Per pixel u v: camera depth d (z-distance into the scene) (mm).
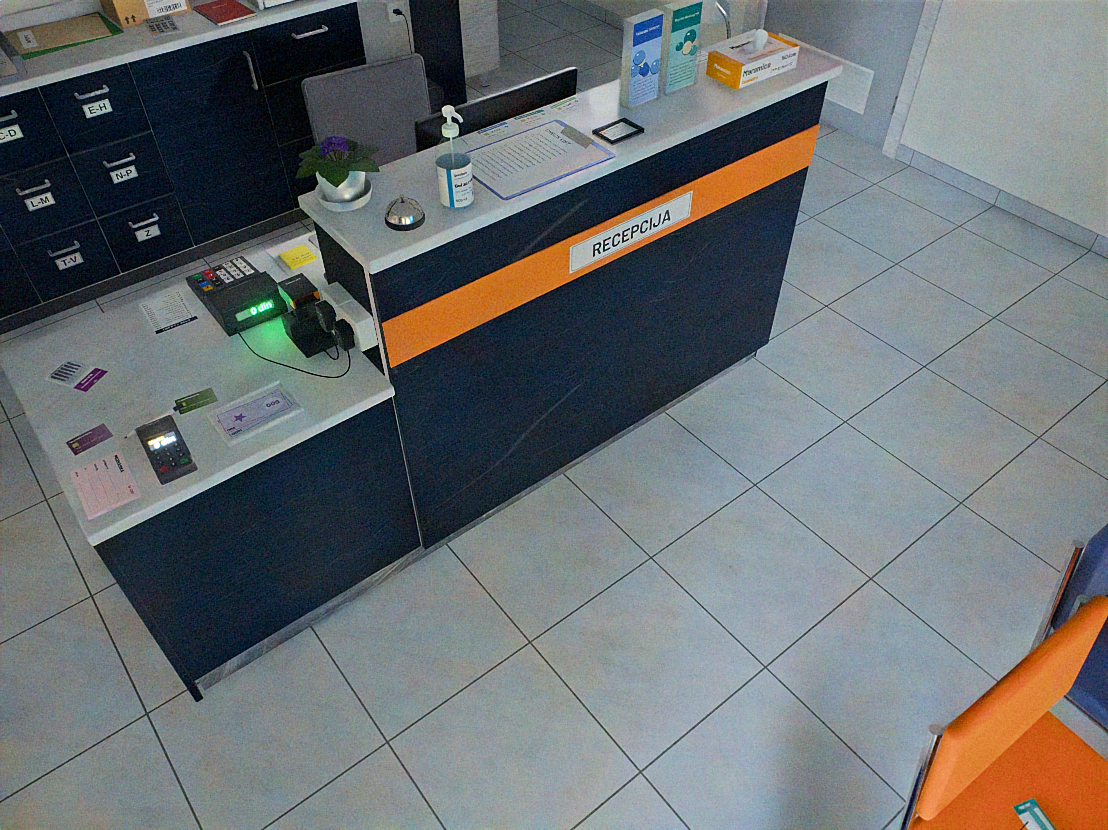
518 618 2398
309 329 2091
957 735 1305
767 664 2296
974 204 3875
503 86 4743
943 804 1451
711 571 2504
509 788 2071
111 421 1915
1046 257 3586
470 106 2118
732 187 2379
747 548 2560
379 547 2342
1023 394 3013
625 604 2428
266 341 2104
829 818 2018
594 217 2094
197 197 3401
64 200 3095
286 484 1979
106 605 2435
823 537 2587
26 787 2079
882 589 2457
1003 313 3329
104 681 2272
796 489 2718
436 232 1776
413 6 3935
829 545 2566
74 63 2886
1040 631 1751
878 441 2860
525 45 5128
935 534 2592
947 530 2602
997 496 2693
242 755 2131
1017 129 3639
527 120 2116
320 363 2046
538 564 2524
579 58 4994
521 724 2183
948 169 3962
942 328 3268
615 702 2223
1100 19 3212
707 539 2584
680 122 2106
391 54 4045
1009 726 1453
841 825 2007
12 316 3261
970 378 3072
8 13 3049
